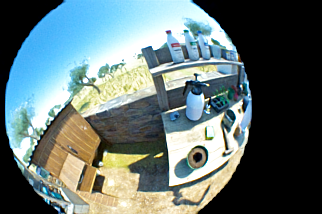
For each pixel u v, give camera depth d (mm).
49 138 459
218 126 192
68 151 644
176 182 161
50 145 438
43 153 297
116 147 1475
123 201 466
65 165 476
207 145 191
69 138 723
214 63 135
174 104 559
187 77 641
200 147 177
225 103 187
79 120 966
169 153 306
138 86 3673
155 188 544
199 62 188
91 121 1164
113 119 1000
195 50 186
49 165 291
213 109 284
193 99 285
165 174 668
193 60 238
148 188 584
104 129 1207
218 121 208
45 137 410
